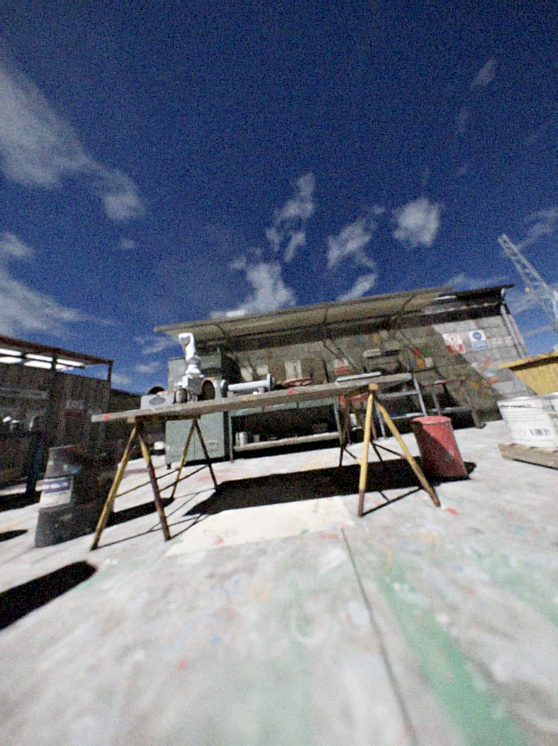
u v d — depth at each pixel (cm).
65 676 46.0
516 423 138.4
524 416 134.4
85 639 54.1
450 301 383.7
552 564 57.5
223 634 50.6
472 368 348.6
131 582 73.0
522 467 128.5
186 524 112.2
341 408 342.4
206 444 284.8
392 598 53.9
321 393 125.0
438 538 74.2
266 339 382.2
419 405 329.5
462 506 93.4
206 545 89.5
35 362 538.6
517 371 262.7
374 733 32.2
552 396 128.5
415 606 51.0
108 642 52.4
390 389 346.4
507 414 143.7
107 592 69.8
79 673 46.2
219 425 291.4
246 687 39.9
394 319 379.5
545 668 36.8
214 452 282.2
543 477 111.2
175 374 314.6
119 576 76.7
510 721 31.5
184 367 316.2
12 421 237.2
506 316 362.1
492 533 73.3
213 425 291.9
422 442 137.0
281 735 33.3
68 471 117.8
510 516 81.6
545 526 73.0
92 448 126.9
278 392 110.4
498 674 36.9
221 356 320.5
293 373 357.3
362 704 35.5
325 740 32.2
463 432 268.0
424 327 372.4
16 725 38.8
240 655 45.5
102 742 35.0
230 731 34.5
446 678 37.2
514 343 356.2
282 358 370.8
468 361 352.1
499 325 366.1
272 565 72.1
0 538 126.8
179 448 286.0
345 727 33.2
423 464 138.8
